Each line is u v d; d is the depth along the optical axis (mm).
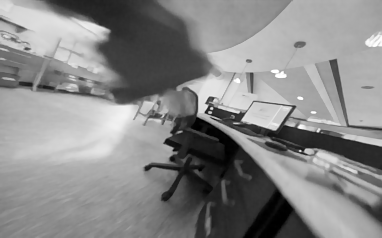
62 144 1051
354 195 223
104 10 67
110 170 926
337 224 139
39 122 1286
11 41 2007
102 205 656
